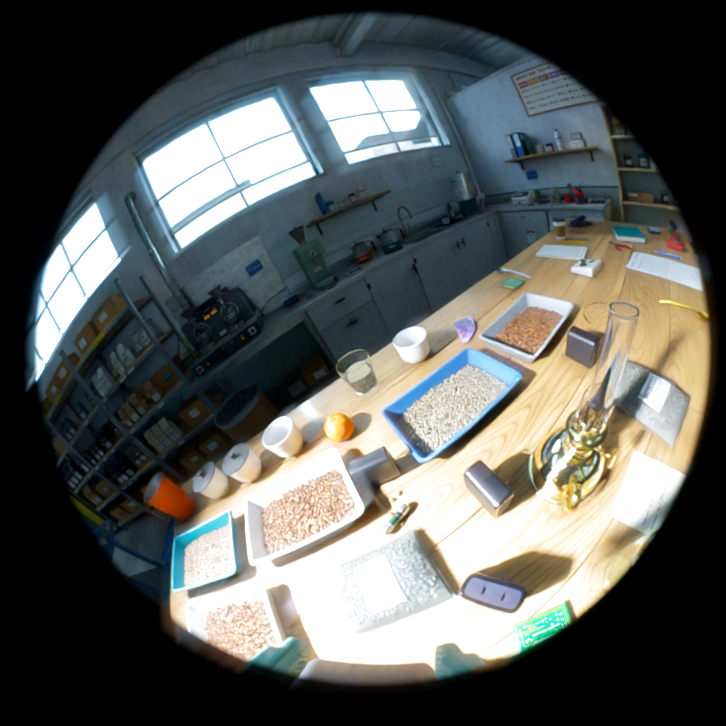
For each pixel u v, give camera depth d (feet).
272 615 0.505
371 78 4.928
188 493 1.483
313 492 1.147
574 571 0.361
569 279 1.749
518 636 0.255
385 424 1.428
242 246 5.627
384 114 5.857
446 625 0.412
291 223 6.057
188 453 5.569
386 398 1.620
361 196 6.156
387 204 7.101
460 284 7.246
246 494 1.316
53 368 2.856
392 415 1.398
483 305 2.052
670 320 0.761
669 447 0.402
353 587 0.606
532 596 0.374
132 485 5.064
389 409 1.392
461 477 0.945
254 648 0.361
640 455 0.499
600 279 1.511
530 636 0.233
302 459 1.439
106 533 3.606
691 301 0.661
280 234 6.035
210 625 0.441
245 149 4.653
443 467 1.031
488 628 0.342
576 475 0.548
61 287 2.715
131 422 4.165
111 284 3.836
